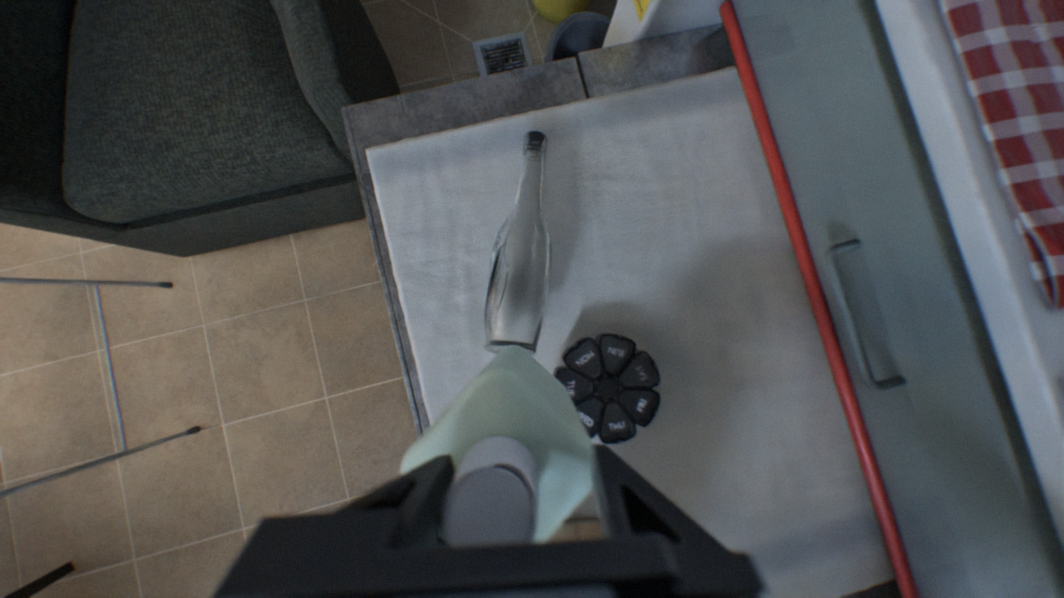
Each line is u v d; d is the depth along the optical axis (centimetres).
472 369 44.0
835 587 43.9
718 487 44.3
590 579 6.7
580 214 46.2
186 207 88.9
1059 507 28.2
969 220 29.2
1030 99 28.3
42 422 117.9
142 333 121.6
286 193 95.6
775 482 44.6
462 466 11.7
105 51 78.8
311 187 96.0
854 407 41.8
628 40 50.6
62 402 118.7
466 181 45.9
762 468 44.7
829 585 43.9
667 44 48.8
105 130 77.4
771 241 47.1
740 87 48.5
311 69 61.3
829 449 45.3
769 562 43.8
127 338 121.2
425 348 43.9
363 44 86.9
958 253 36.3
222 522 118.0
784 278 46.7
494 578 6.8
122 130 77.6
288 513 119.2
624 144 47.1
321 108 66.5
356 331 124.9
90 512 116.4
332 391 123.0
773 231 47.2
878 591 44.3
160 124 78.1
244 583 7.1
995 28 28.8
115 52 78.8
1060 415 27.1
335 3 70.9
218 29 80.3
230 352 122.4
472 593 6.9
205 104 78.8
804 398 45.5
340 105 66.4
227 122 79.0
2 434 117.1
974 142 28.6
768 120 44.1
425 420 43.5
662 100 47.8
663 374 45.0
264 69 80.5
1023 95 28.3
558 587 6.8
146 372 120.6
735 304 46.1
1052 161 27.9
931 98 29.6
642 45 48.6
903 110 37.5
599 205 46.4
